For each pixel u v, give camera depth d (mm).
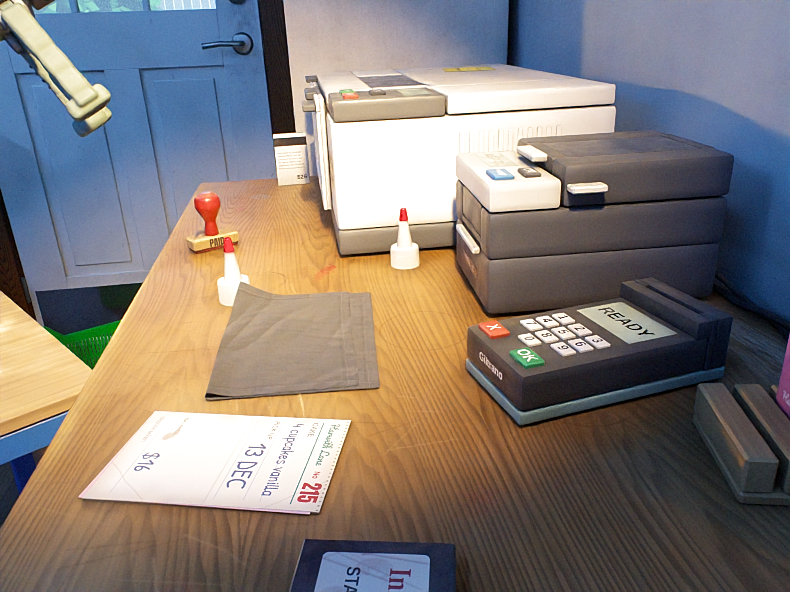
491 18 1197
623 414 445
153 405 479
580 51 962
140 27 1993
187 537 354
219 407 473
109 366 538
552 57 1067
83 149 2102
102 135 2094
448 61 1214
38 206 2143
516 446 416
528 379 419
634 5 802
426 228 758
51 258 2210
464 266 672
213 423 450
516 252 568
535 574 321
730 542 336
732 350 522
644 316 491
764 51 591
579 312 503
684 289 598
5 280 2196
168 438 436
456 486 383
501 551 335
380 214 744
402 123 710
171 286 699
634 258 582
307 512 365
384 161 723
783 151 577
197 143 2143
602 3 883
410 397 475
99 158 2118
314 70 1187
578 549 335
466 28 1197
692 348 457
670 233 576
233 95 2099
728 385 474
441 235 764
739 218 643
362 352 539
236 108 2115
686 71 708
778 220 591
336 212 742
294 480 390
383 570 303
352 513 365
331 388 487
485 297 587
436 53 1206
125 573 333
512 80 825
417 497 375
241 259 772
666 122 754
